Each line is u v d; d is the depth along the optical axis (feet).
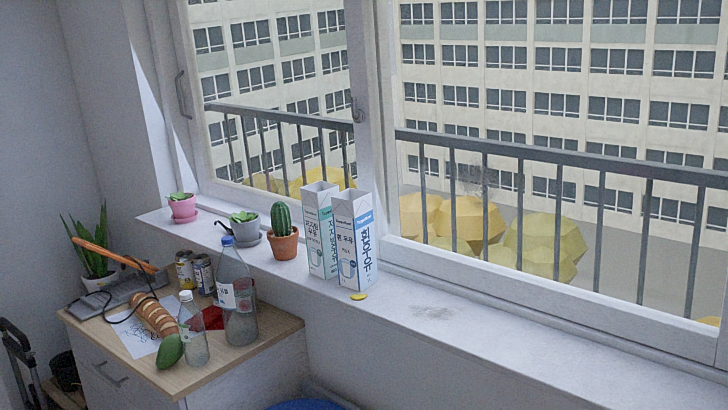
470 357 4.162
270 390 5.882
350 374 5.779
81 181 8.247
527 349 4.137
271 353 5.804
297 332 6.002
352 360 5.692
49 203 8.002
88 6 7.083
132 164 7.531
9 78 7.404
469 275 4.784
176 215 6.774
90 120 7.965
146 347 5.758
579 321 4.241
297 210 6.290
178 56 6.921
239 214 6.153
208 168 7.296
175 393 5.087
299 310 6.033
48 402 7.695
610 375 3.819
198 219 6.870
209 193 7.353
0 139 7.454
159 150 7.171
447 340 4.305
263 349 5.699
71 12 7.416
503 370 3.998
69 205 8.191
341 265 5.084
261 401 5.824
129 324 6.175
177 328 5.823
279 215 5.582
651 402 3.565
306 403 5.711
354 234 4.876
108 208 8.420
